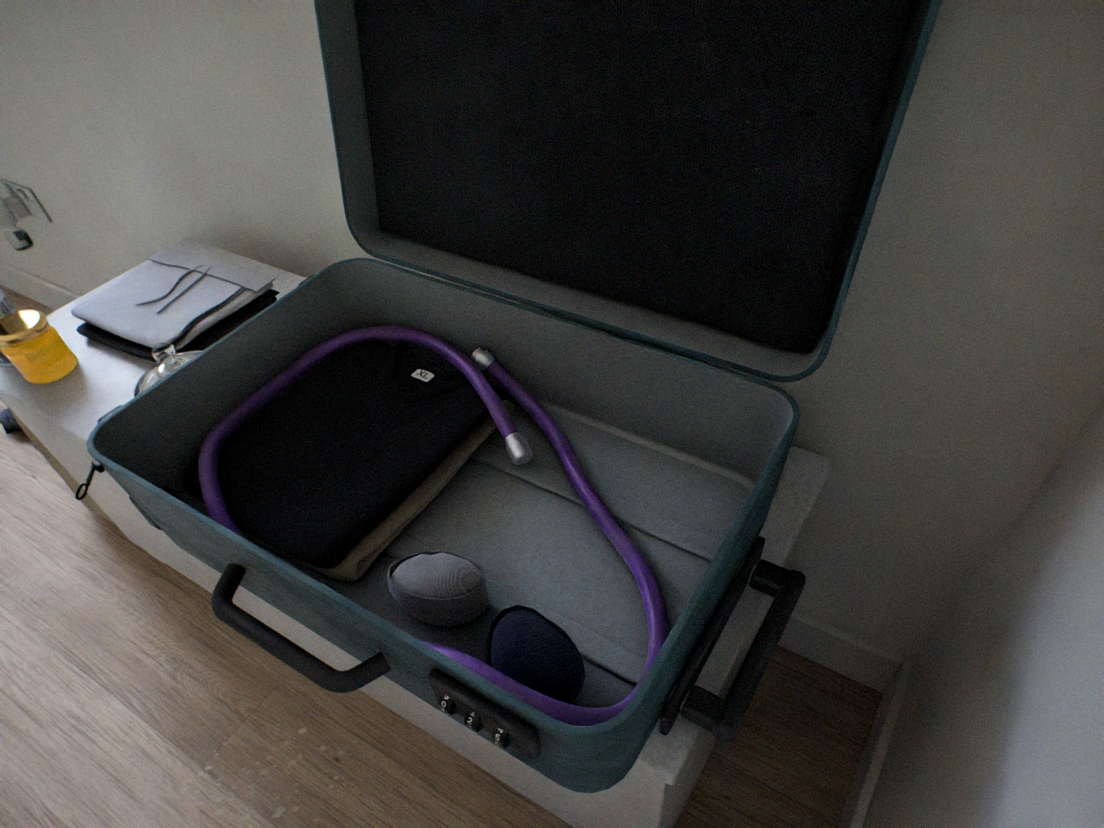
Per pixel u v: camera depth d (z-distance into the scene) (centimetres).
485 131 65.3
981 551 77.0
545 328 69.3
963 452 69.7
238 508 63.3
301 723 105.2
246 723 105.7
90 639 117.3
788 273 57.2
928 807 58.3
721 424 65.0
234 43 85.5
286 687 109.3
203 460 64.2
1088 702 36.5
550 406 76.4
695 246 60.2
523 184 66.1
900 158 54.8
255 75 87.3
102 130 115.6
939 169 53.9
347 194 75.0
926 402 68.2
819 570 94.0
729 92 52.4
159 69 96.7
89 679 112.2
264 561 50.7
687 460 69.9
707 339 63.4
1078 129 47.8
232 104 93.5
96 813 97.9
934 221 56.6
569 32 56.4
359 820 95.3
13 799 99.9
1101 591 41.2
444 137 68.0
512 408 74.2
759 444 63.9
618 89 56.7
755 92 51.5
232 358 70.2
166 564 127.2
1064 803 34.4
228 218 113.3
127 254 143.2
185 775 100.8
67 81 111.3
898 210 57.5
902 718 87.7
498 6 58.4
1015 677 50.2
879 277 62.2
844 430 75.9
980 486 71.4
